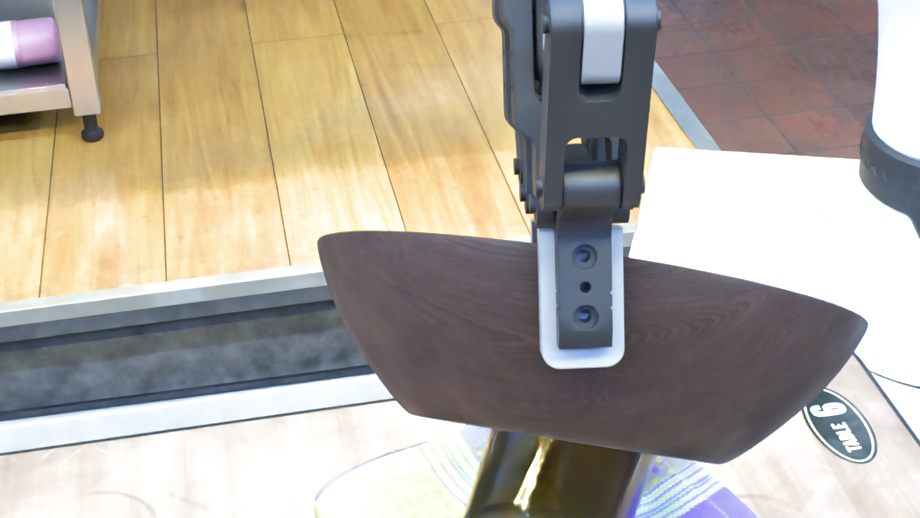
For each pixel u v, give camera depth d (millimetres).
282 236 1930
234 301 1853
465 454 713
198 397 1925
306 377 1938
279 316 1913
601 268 396
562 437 443
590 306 399
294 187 2041
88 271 1873
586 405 432
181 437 763
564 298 397
